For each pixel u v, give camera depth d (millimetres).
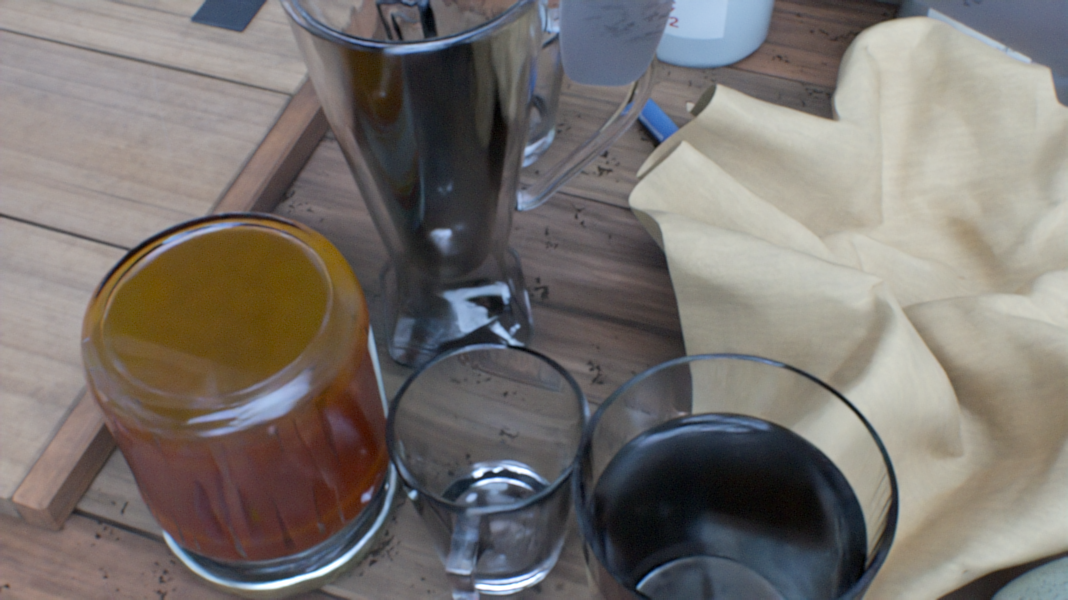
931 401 430
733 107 473
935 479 450
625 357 501
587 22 284
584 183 563
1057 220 489
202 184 543
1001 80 504
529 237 543
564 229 546
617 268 530
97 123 570
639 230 544
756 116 475
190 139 561
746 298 439
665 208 464
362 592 441
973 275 512
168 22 614
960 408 467
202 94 580
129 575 448
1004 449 447
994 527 398
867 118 500
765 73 607
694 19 583
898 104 534
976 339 445
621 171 566
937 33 526
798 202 503
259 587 428
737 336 453
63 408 471
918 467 449
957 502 435
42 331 495
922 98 528
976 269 511
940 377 434
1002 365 442
